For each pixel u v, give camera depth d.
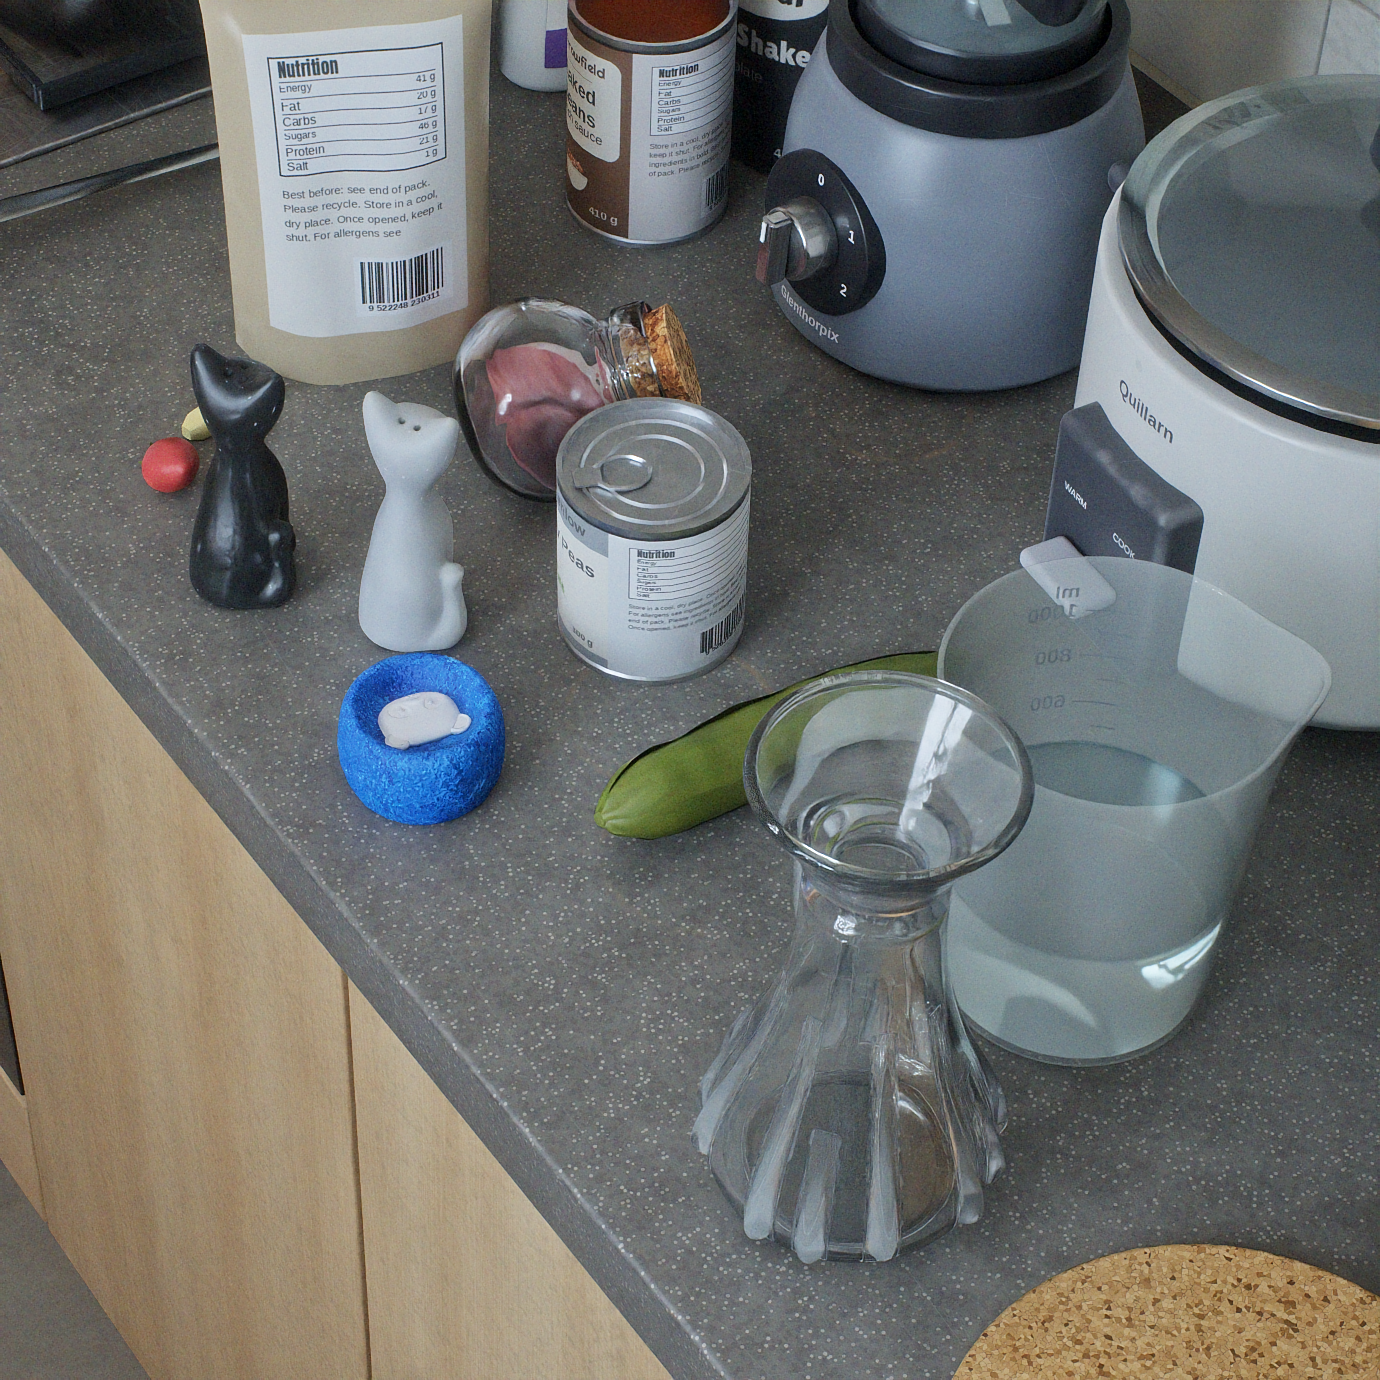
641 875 1.223
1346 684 1.226
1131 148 1.378
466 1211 1.327
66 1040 1.780
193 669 1.291
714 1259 1.103
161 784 1.444
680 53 1.418
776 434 1.402
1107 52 1.346
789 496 1.375
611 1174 1.126
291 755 1.260
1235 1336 1.076
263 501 1.291
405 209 1.361
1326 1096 1.160
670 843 1.235
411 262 1.379
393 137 1.341
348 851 1.227
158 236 1.485
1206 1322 1.080
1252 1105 1.156
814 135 1.377
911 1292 1.096
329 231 1.363
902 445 1.400
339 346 1.402
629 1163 1.130
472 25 1.333
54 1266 2.178
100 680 1.458
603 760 1.264
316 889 1.220
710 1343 1.080
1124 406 1.218
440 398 1.412
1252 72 1.538
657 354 1.317
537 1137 1.136
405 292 1.389
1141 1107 1.154
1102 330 1.227
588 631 1.283
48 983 1.763
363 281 1.382
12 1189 2.220
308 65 1.321
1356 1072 1.168
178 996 1.558
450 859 1.225
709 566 1.254
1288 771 1.272
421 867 1.222
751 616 1.323
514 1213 1.279
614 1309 1.228
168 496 1.362
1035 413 1.418
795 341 1.447
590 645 1.288
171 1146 1.682
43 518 1.350
